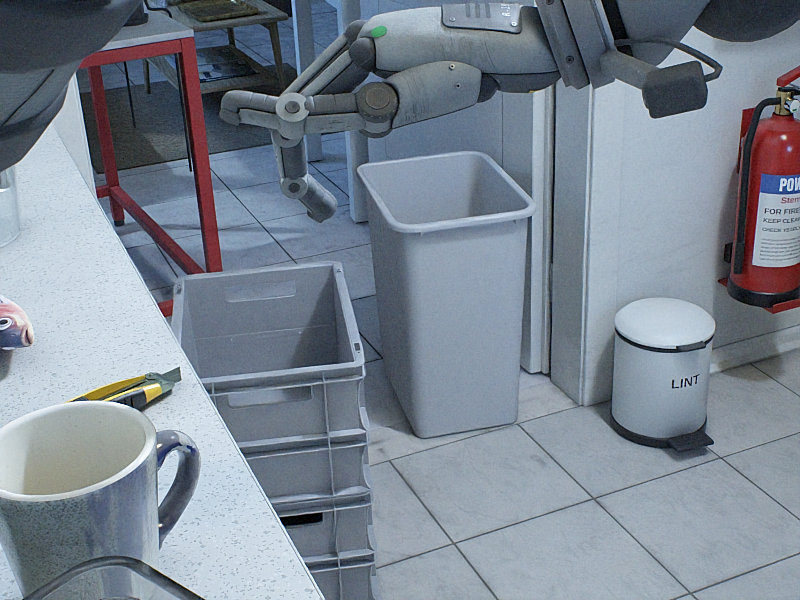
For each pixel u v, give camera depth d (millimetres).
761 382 2506
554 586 1930
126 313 926
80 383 824
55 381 828
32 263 1029
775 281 2317
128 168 4027
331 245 3316
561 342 2465
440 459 2291
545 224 2410
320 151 3994
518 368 2339
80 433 603
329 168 3936
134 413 588
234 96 543
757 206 2266
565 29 545
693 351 2202
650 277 2392
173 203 3692
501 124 2439
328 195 606
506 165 2458
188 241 3393
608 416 2408
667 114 501
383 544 2053
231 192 3765
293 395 2079
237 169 3970
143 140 4308
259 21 4236
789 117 2220
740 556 1978
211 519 669
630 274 2366
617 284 2363
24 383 828
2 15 175
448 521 2105
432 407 2324
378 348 2730
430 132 2800
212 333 2056
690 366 2215
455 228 2148
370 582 1887
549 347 2541
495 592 1923
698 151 2312
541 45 553
